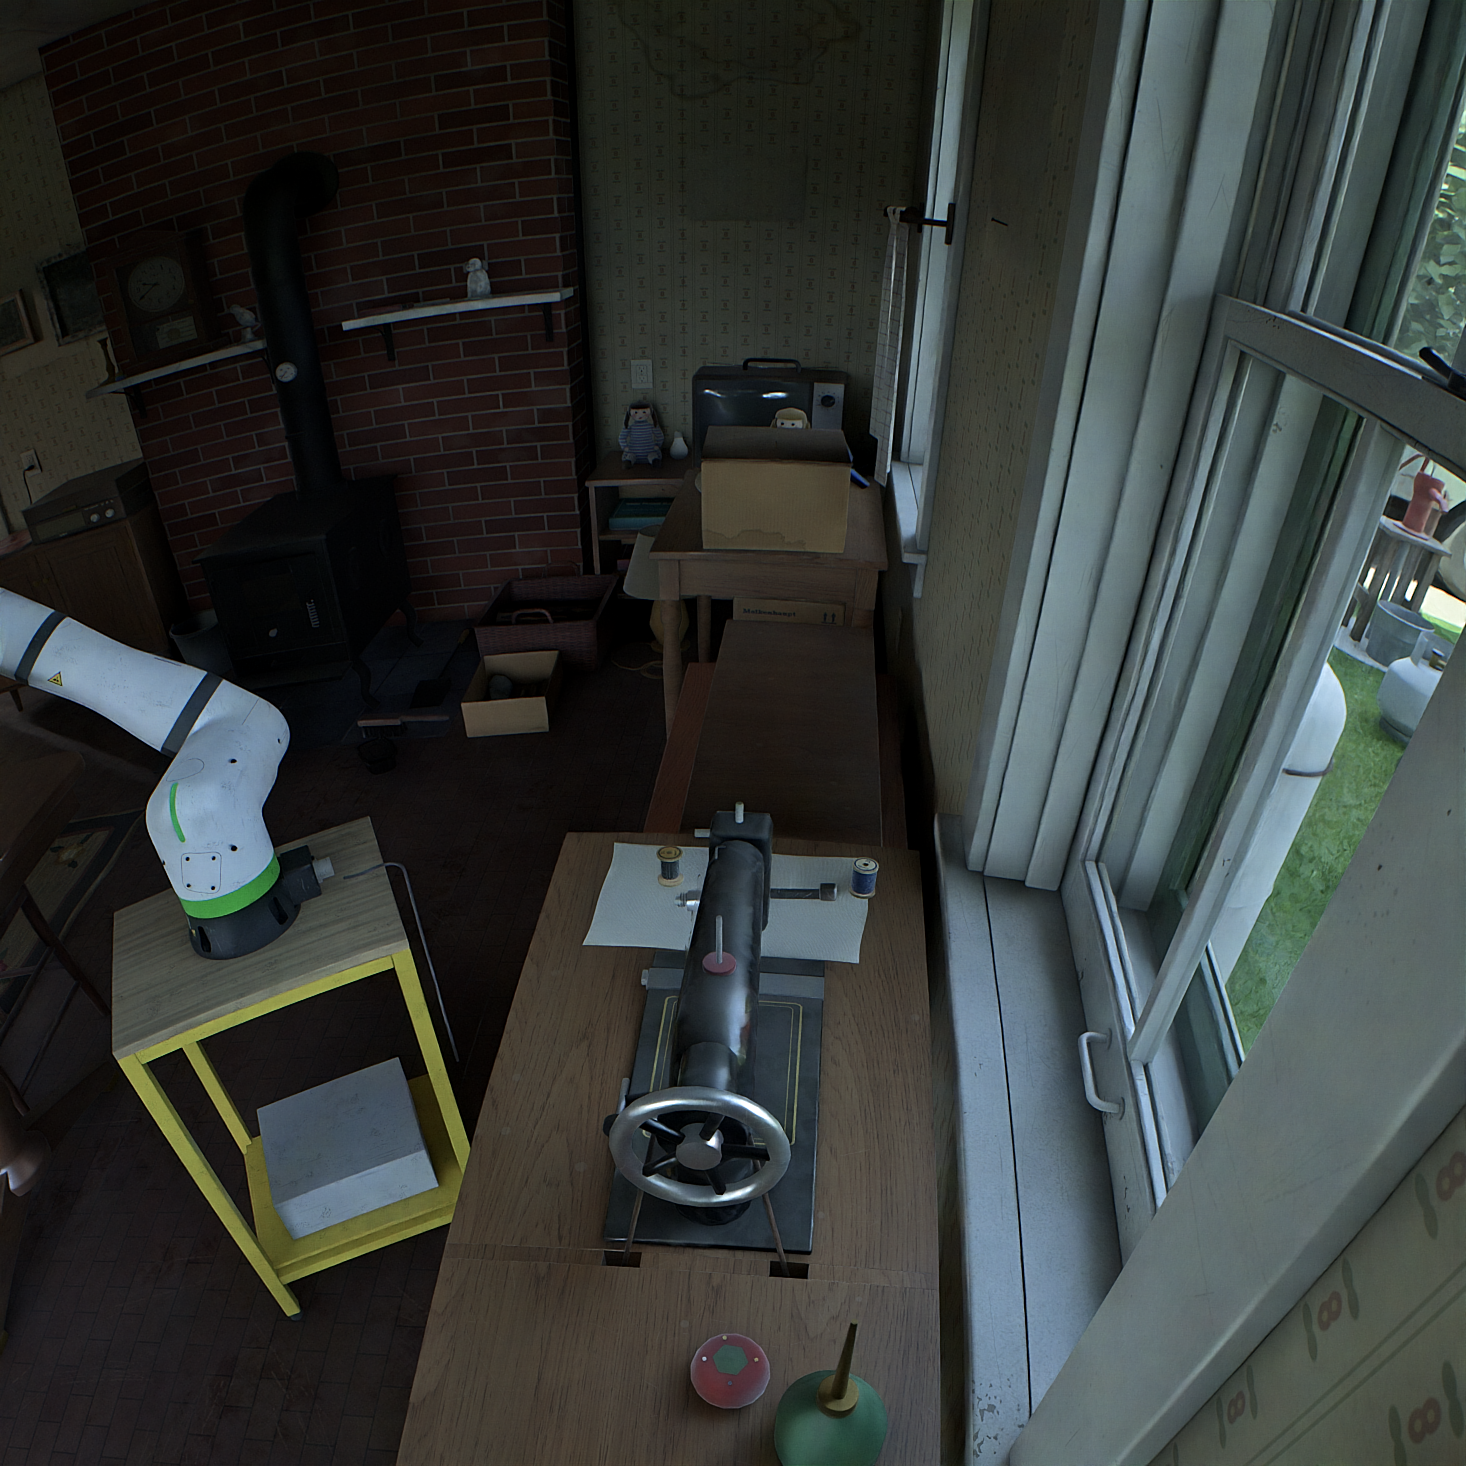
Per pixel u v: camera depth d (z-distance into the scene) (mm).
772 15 939
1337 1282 355
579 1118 955
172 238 1260
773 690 1564
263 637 2237
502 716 2429
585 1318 871
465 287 1681
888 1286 887
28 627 808
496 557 2629
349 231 1438
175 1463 1625
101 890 2266
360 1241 1641
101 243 1256
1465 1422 271
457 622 2844
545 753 2438
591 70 1117
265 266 1357
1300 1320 385
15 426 1954
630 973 1035
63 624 837
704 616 2369
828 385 1971
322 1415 1663
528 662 2543
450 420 2124
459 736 2492
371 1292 1754
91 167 989
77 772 1311
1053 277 551
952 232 916
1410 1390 303
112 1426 1650
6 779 1309
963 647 1193
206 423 1986
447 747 2468
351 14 739
